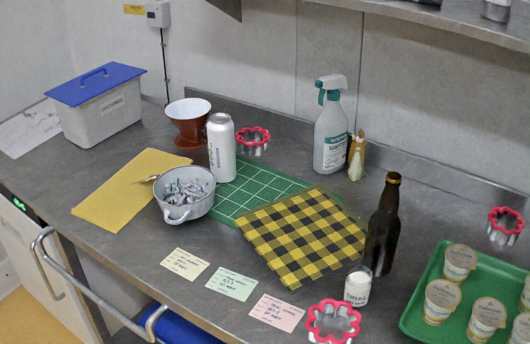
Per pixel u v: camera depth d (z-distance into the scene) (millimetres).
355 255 943
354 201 1096
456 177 1081
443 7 816
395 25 1056
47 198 1122
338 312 804
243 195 1119
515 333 666
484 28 709
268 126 1370
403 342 756
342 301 789
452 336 752
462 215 1039
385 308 825
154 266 928
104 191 1139
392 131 1216
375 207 1075
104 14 1669
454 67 1018
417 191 1123
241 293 866
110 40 1725
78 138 1370
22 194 1191
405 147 1216
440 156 1162
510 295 817
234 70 1436
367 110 1231
